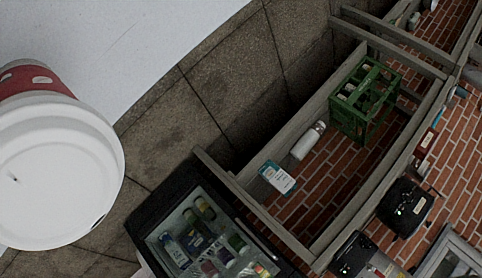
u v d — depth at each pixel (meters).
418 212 1.154
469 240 1.278
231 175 1.404
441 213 1.419
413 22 1.842
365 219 1.269
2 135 0.084
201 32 0.243
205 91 1.356
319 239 1.124
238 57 1.377
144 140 1.260
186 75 1.225
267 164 1.468
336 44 1.949
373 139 1.790
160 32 0.216
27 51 0.150
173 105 1.268
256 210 1.254
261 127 1.867
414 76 1.909
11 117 0.086
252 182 1.510
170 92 1.216
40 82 0.120
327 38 1.824
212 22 0.244
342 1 1.705
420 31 2.079
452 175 1.494
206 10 0.233
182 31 0.229
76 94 0.194
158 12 0.204
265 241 1.176
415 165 1.316
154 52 0.223
